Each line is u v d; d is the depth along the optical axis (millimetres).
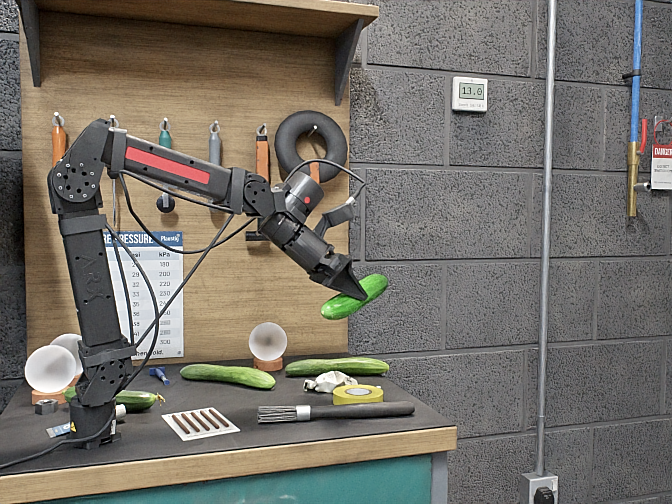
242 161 1369
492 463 1639
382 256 1507
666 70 1734
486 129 1574
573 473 1721
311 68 1404
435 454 990
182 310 1347
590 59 1656
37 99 1238
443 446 966
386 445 936
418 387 1558
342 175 1442
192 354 1362
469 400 1605
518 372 1646
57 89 1248
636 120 1648
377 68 1479
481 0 1546
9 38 1240
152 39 1297
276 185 1021
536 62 1607
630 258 1741
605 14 1661
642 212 1738
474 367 1604
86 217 846
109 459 825
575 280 1685
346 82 1382
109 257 1295
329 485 925
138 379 1219
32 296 1257
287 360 1384
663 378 1803
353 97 1462
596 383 1727
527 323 1646
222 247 1367
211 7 1207
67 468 802
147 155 883
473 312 1595
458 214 1563
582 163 1668
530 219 1634
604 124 1685
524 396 1661
